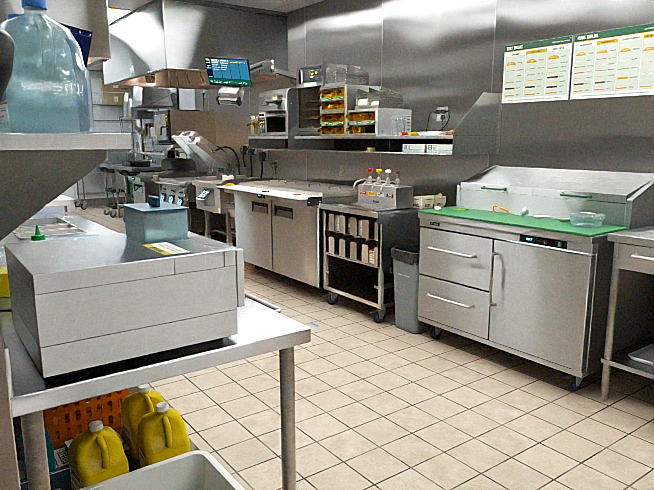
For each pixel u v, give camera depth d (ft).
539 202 11.435
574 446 8.526
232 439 8.750
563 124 12.380
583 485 7.572
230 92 18.160
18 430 7.510
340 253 14.859
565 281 9.867
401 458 8.220
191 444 7.155
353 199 16.051
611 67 11.395
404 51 15.982
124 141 3.667
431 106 15.403
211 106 26.328
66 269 3.702
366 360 11.837
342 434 8.889
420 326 13.389
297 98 17.890
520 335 10.752
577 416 9.440
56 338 3.698
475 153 13.434
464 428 9.061
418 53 15.565
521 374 11.114
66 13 15.234
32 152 3.541
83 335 3.797
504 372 11.210
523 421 9.278
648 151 11.023
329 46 18.702
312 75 17.325
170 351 4.275
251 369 11.389
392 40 16.316
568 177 11.665
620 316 10.349
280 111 18.959
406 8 15.734
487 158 14.108
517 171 12.861
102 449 5.894
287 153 21.517
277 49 20.424
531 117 12.991
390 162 16.968
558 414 9.510
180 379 10.927
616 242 9.435
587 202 10.619
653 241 8.877
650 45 10.762
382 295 13.825
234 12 19.255
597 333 9.941
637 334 10.867
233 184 18.771
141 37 19.668
